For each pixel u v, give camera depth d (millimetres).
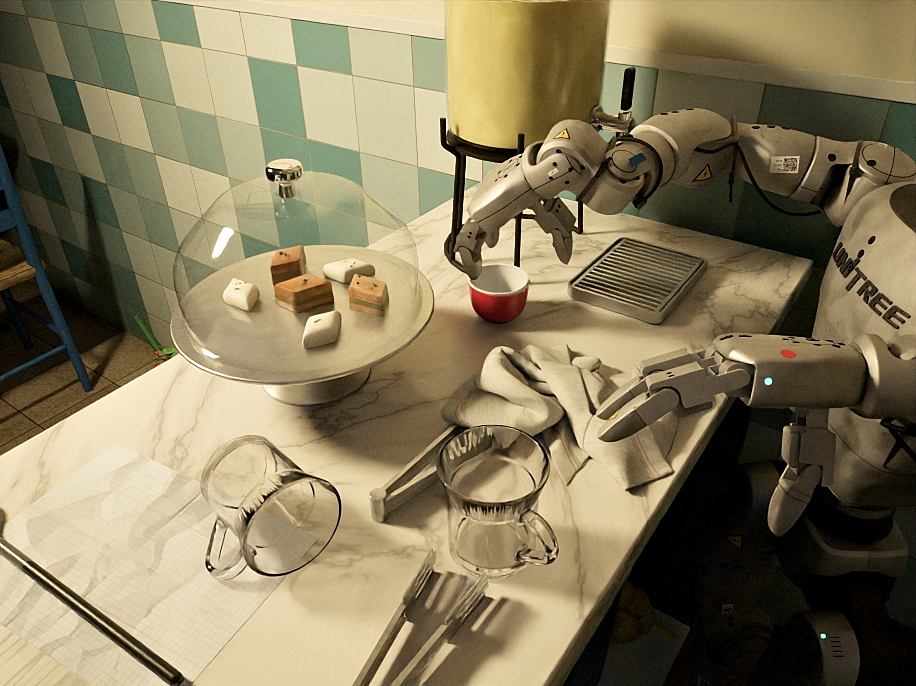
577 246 1034
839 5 852
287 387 754
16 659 512
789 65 913
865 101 882
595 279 923
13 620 538
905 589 1173
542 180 692
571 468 657
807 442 467
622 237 1011
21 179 2462
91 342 2496
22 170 2423
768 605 1366
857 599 767
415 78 1270
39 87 2085
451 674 497
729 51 947
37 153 2295
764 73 930
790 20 889
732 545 967
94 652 515
